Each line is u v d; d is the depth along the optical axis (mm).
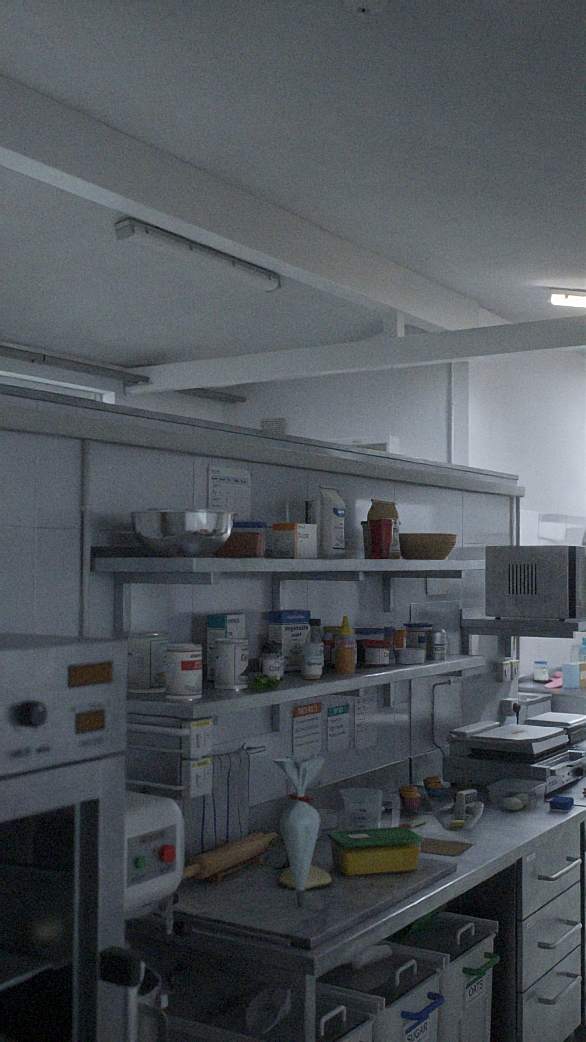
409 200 4788
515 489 5071
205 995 2840
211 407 8390
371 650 3583
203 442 3149
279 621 3362
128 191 4509
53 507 2725
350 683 3225
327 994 2834
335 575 3383
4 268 5658
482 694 4851
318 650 3189
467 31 2813
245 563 2799
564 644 8885
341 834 3001
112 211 5229
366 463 3927
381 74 3248
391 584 4098
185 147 4549
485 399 7657
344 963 2968
